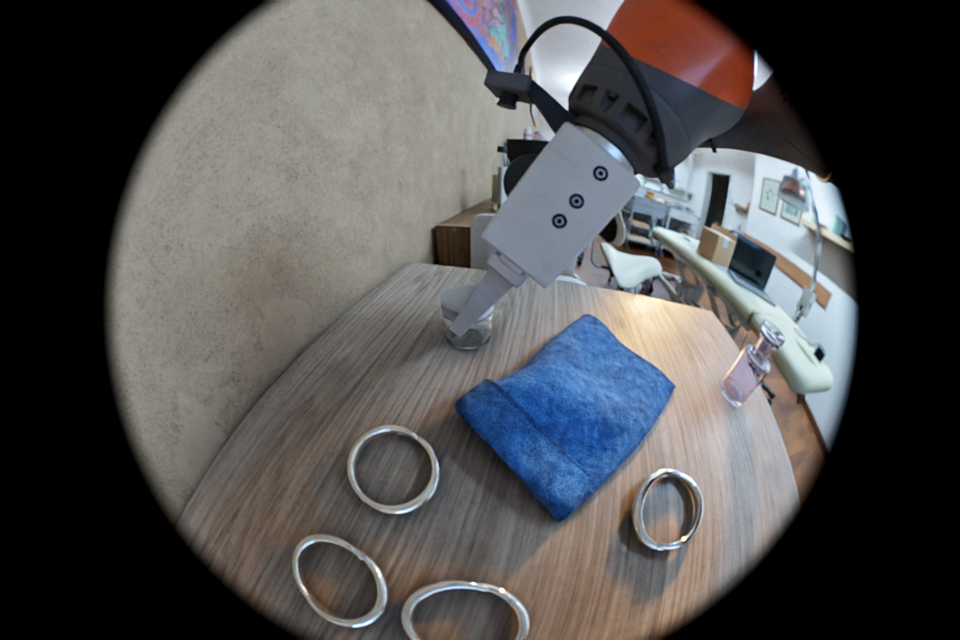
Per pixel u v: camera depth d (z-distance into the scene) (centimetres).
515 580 7.0
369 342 25.5
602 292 35.8
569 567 7.3
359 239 33.0
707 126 6.4
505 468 14.3
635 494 10.8
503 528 10.4
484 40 44.3
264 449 12.0
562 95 367.1
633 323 28.6
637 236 295.1
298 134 16.0
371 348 24.7
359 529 9.2
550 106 11.9
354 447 13.9
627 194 9.5
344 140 23.3
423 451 15.3
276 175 15.8
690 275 243.8
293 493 9.9
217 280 12.0
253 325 17.1
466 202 77.3
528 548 9.0
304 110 14.9
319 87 14.7
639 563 5.9
